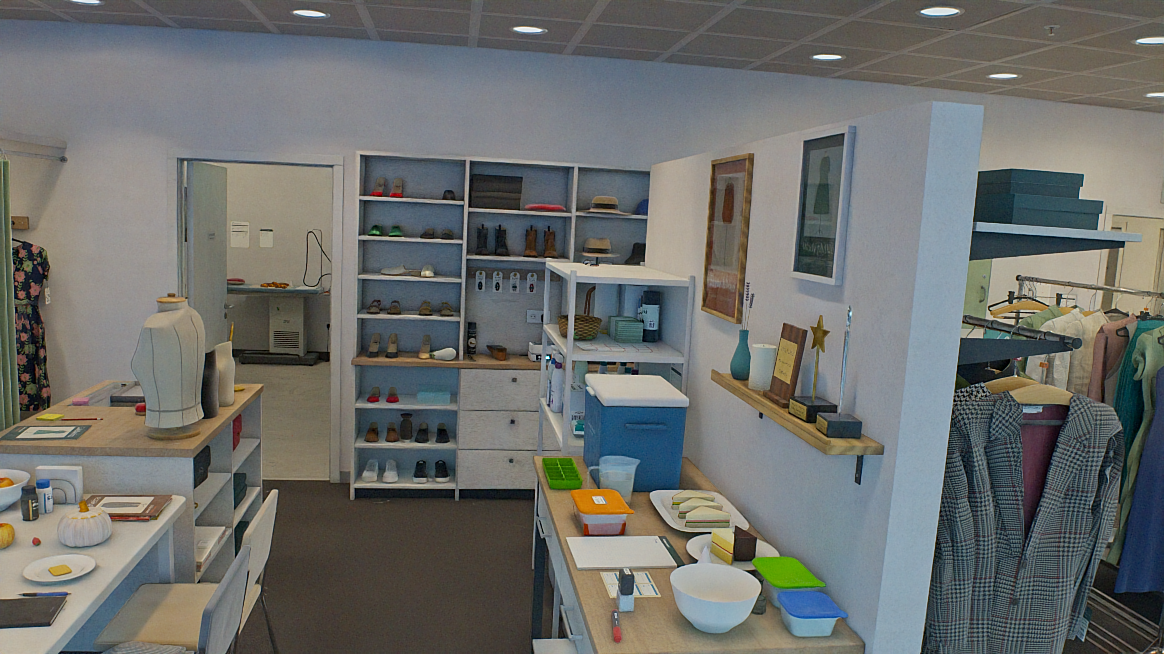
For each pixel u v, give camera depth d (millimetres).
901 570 1823
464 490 5352
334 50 5136
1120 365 3502
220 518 3707
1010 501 1959
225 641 2251
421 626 3659
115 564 2413
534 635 3286
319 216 9671
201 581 3735
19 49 4862
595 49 5128
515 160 5100
